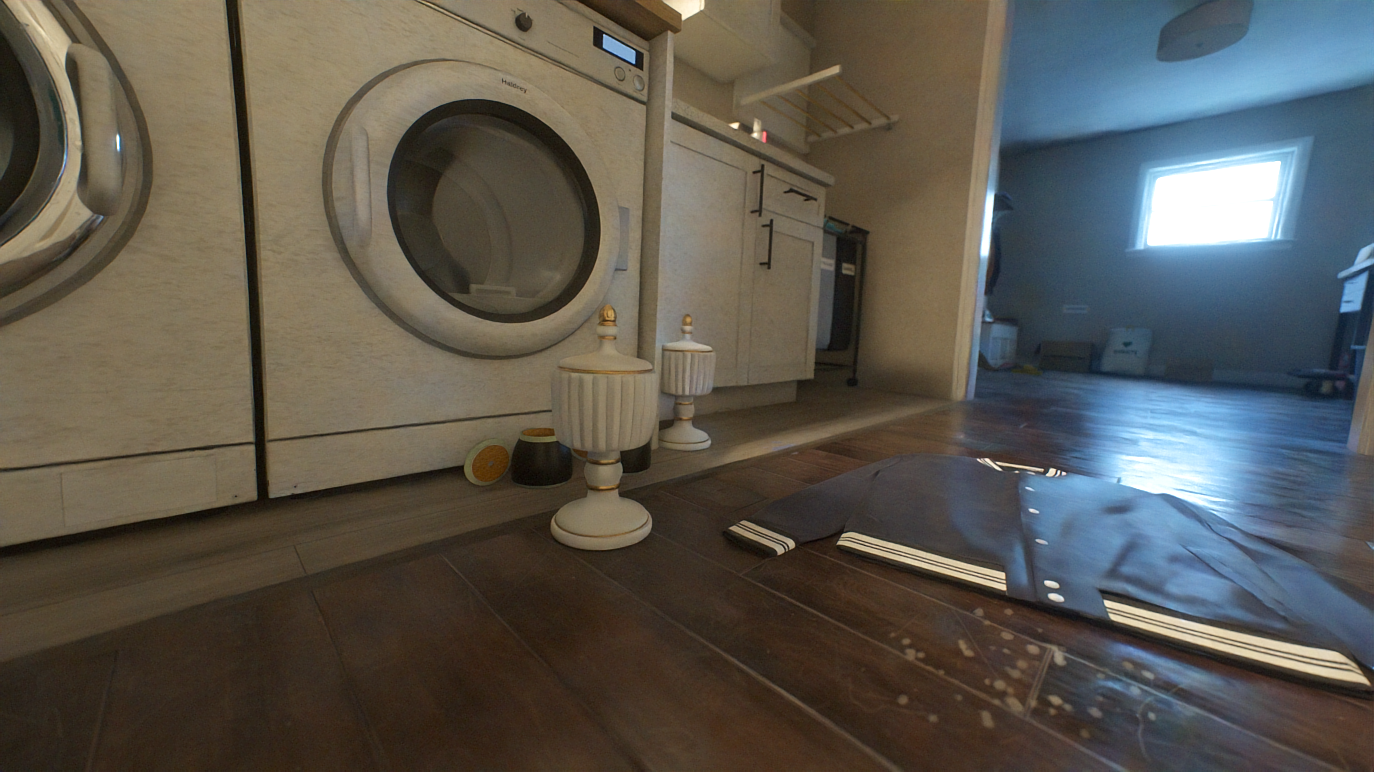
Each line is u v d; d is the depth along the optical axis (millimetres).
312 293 734
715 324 1566
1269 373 4386
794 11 2627
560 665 437
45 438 582
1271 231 4400
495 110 868
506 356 967
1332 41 3463
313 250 729
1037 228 5491
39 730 362
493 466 879
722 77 2229
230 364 679
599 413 635
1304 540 824
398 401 832
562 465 893
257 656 435
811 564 647
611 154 1083
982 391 2762
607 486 699
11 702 385
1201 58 3666
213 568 573
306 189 716
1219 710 429
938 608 556
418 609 508
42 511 589
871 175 2587
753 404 1871
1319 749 398
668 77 1101
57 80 533
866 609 547
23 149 534
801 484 977
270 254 696
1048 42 3501
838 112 2699
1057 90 4160
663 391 1202
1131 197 4944
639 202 1152
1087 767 362
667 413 1553
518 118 899
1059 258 5365
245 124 701
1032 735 386
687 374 1167
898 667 455
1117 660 483
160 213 622
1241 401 2912
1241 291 4477
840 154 2703
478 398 930
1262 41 3467
